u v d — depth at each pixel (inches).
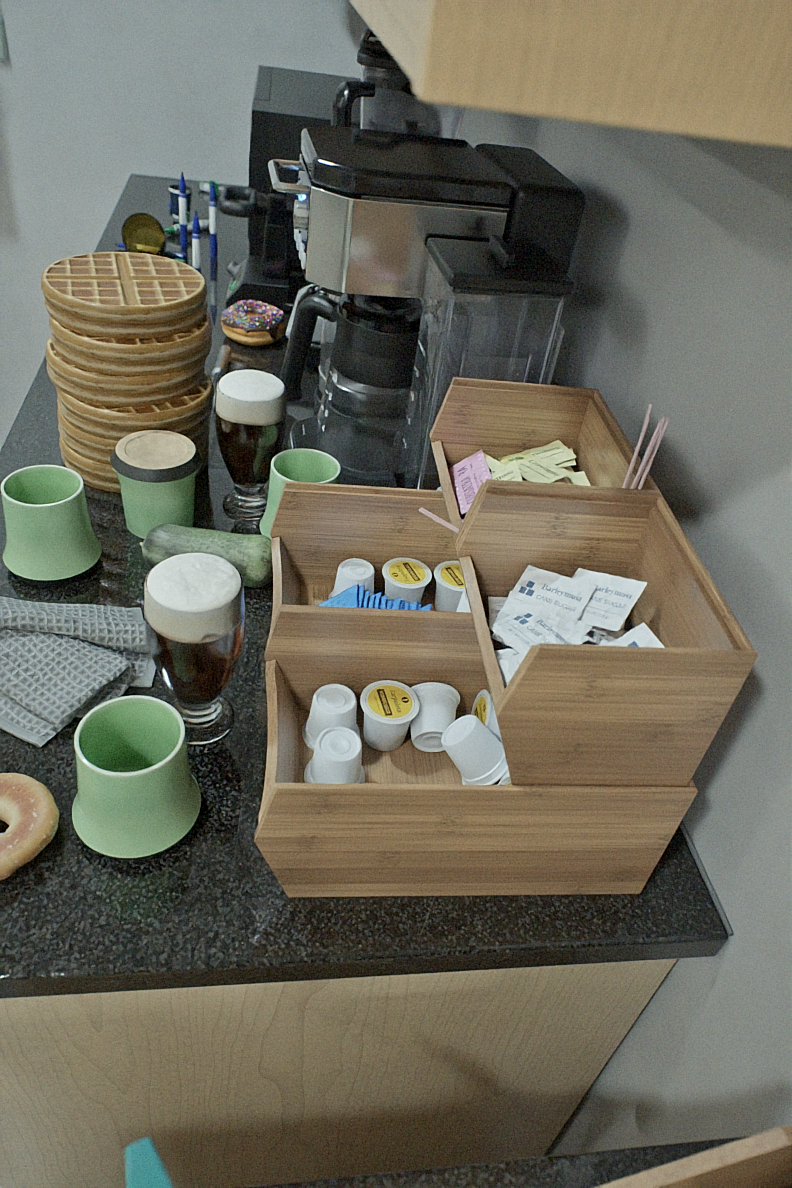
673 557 23.59
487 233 32.59
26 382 92.04
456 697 29.28
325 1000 26.40
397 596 33.62
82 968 22.05
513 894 25.35
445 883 24.62
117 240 65.46
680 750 21.92
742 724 25.10
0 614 28.71
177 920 23.40
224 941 23.11
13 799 24.45
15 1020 24.79
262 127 58.48
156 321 34.84
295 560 34.28
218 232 70.15
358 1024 27.80
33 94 75.19
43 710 27.63
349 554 34.32
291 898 24.36
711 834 26.63
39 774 26.52
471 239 32.63
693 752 22.02
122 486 35.31
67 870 24.13
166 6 72.30
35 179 79.53
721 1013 25.86
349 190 30.79
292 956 23.03
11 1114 28.99
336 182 30.86
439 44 10.36
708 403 27.37
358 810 21.99
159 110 77.16
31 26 72.04
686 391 28.77
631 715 20.84
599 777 22.35
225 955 22.81
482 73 10.62
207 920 23.51
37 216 81.59
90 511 37.64
